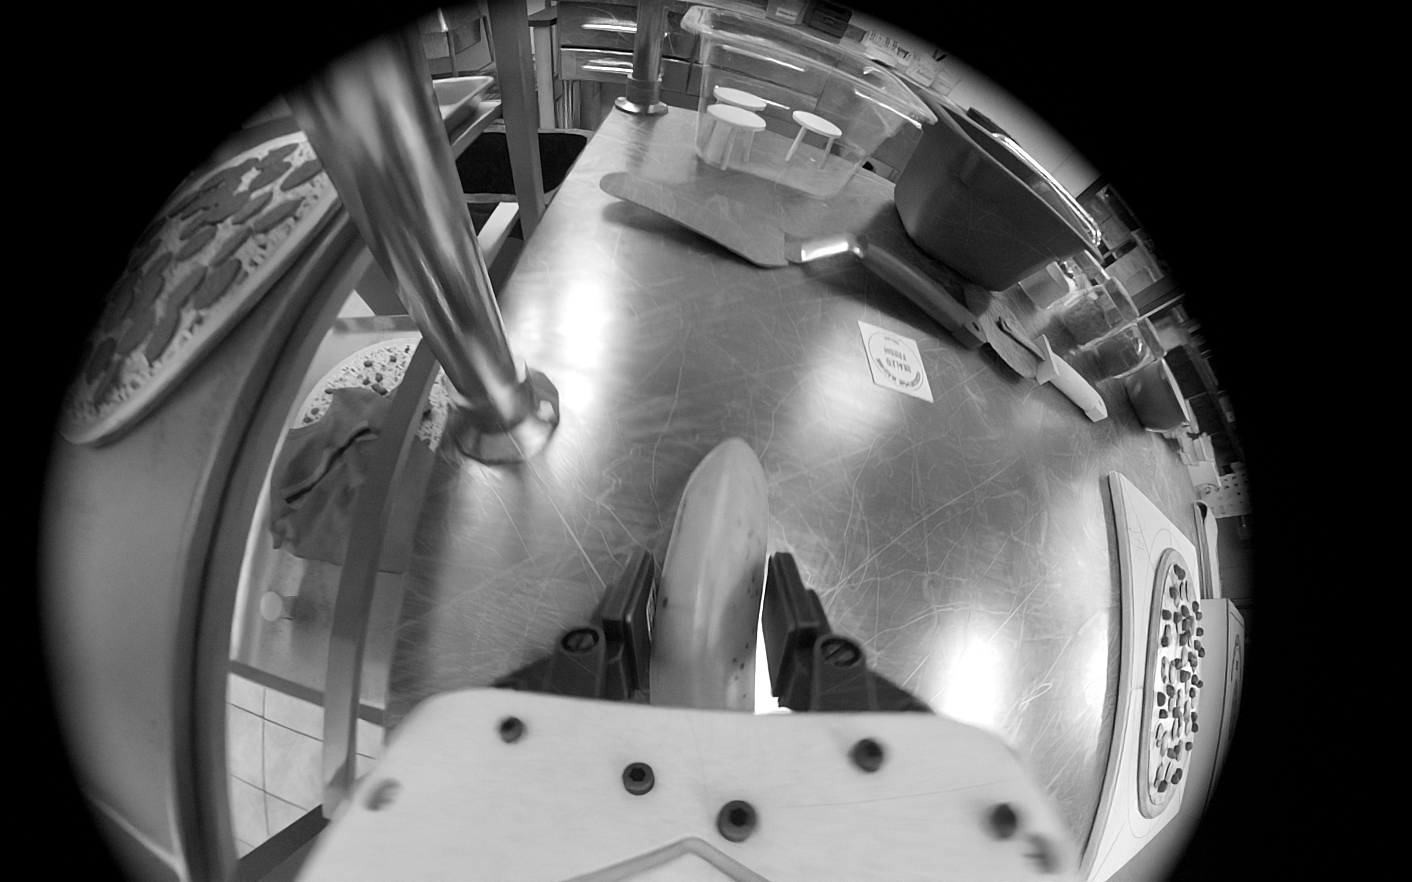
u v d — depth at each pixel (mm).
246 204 113
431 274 58
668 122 189
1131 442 235
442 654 128
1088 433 211
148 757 88
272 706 858
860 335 173
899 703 62
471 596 132
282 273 124
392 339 475
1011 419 187
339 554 408
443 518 134
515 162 218
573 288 153
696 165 181
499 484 138
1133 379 241
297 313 120
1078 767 166
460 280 65
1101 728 174
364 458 420
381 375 448
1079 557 185
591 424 146
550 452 142
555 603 136
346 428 427
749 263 170
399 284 59
